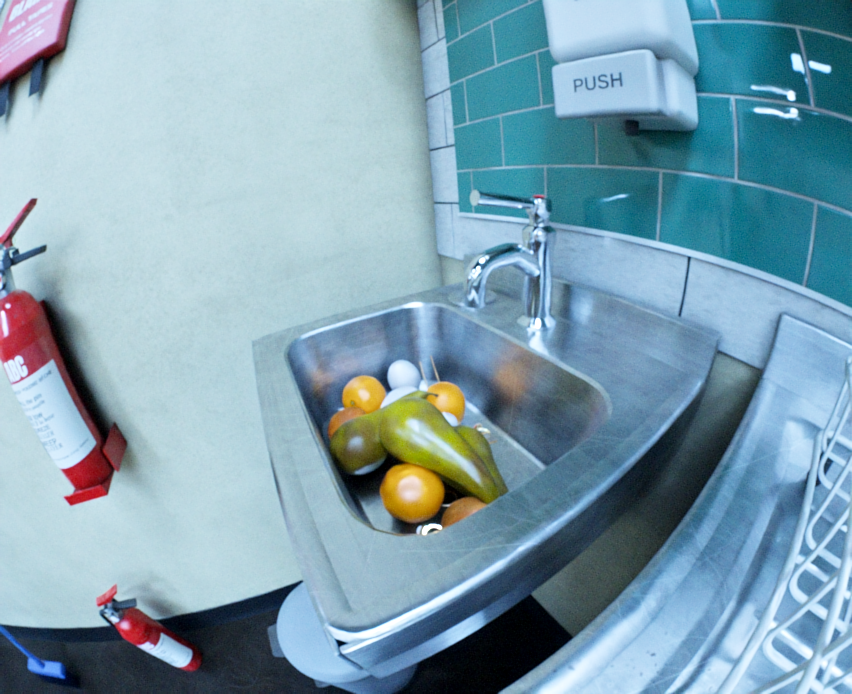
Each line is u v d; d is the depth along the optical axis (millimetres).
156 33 229
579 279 372
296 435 240
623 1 120
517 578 158
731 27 105
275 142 419
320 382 437
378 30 407
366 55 421
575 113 200
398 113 494
